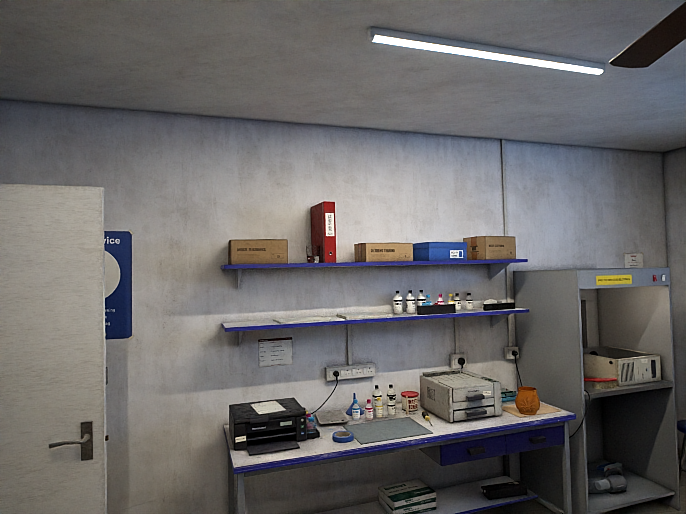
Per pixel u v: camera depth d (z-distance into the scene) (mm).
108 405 2547
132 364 2593
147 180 2651
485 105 2716
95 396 1844
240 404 2583
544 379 3147
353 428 2602
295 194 2928
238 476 2166
